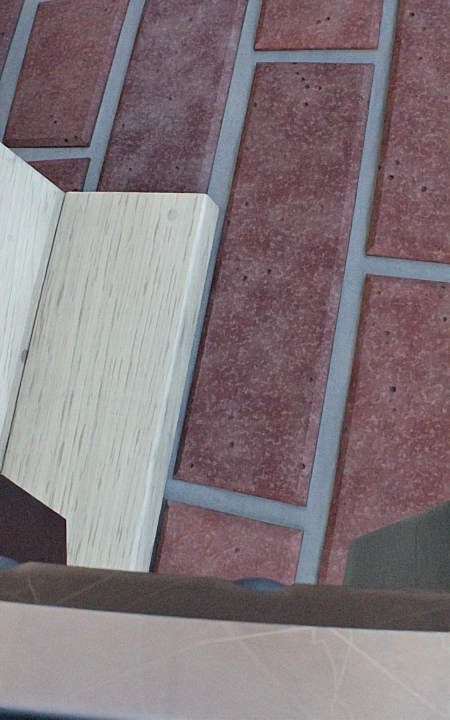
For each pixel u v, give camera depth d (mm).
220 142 433
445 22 397
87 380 401
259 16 444
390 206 385
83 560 380
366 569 138
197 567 379
